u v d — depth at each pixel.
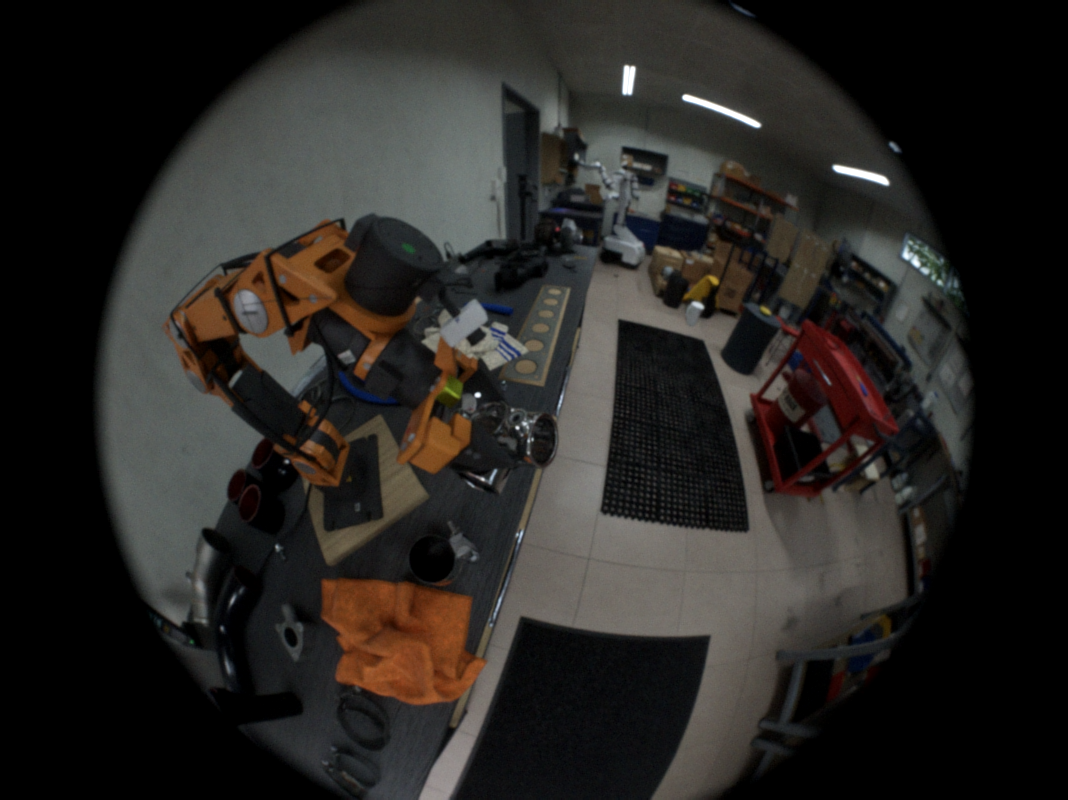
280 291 0.099
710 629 0.674
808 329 0.855
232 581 0.154
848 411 0.555
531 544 1.024
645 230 3.633
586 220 2.467
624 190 2.631
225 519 0.272
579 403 1.576
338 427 0.482
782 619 0.577
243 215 0.234
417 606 0.271
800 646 0.406
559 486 1.215
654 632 0.721
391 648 0.193
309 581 0.259
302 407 0.258
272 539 0.287
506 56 0.683
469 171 1.095
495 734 0.409
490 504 0.392
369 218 0.110
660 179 3.199
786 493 0.936
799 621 0.520
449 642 0.237
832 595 0.514
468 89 0.683
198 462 0.249
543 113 1.640
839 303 1.032
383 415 0.509
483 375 0.260
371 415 0.508
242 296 0.084
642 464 1.274
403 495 0.375
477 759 0.293
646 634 0.720
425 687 0.168
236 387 0.160
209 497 0.270
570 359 1.489
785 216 2.534
